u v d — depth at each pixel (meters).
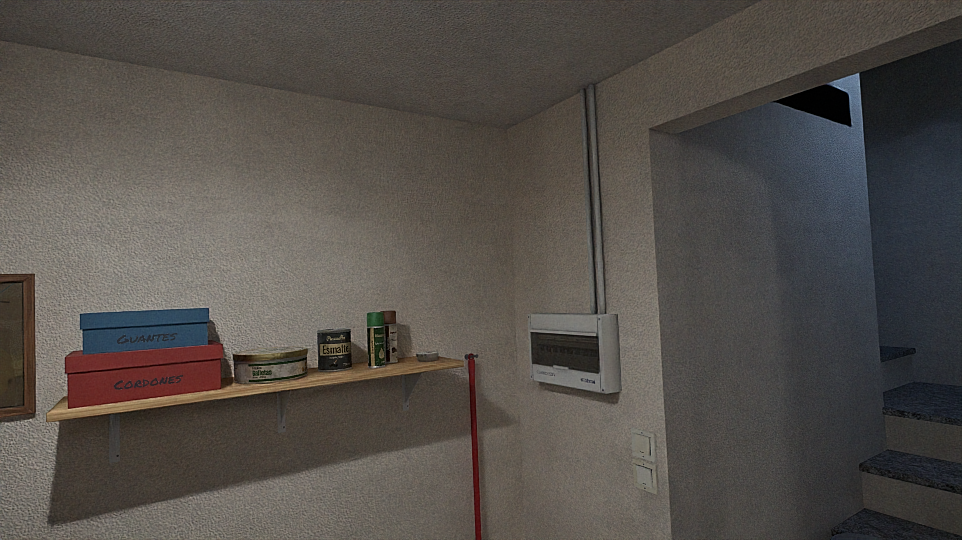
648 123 1.442
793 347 1.811
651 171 1.438
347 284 1.631
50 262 1.234
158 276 1.353
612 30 1.278
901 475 1.916
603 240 1.592
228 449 1.419
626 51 1.395
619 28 1.269
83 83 1.290
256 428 1.461
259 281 1.488
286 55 1.337
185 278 1.386
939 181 2.610
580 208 1.676
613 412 1.565
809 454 1.828
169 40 1.238
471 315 1.879
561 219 1.755
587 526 1.666
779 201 1.818
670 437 1.416
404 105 1.721
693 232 1.529
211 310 1.416
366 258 1.671
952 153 2.566
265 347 1.487
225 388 1.244
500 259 1.966
